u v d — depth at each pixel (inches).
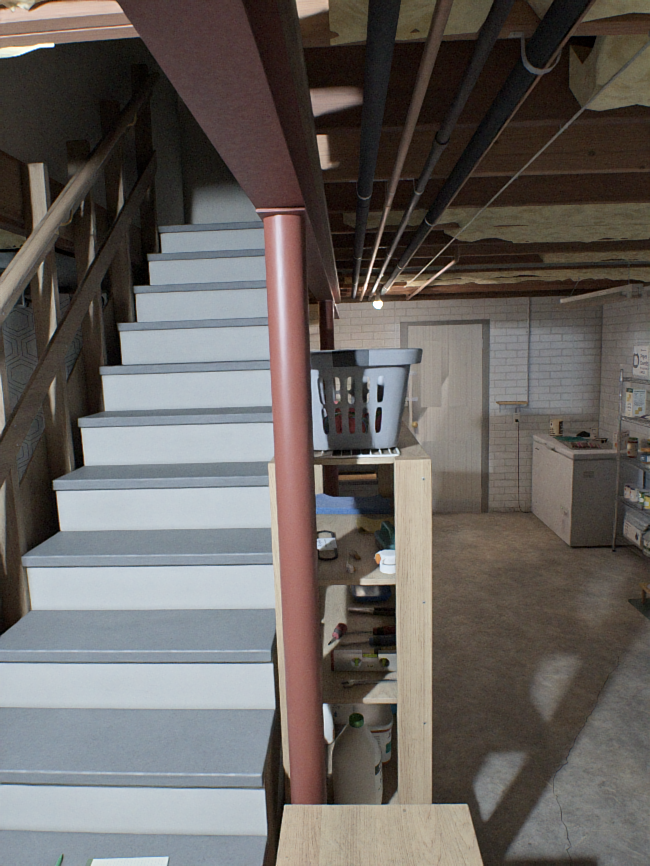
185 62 22.38
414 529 57.55
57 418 88.47
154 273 127.89
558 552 199.64
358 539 72.64
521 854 81.38
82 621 73.28
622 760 99.10
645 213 87.85
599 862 79.33
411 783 61.81
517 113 50.63
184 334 110.05
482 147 51.37
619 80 42.16
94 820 59.16
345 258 130.39
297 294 48.92
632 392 184.88
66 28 33.40
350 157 66.83
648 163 65.58
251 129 29.69
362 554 67.35
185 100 25.87
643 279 183.38
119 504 84.74
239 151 32.97
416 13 34.08
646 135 65.13
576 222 94.20
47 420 88.58
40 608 77.09
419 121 51.07
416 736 60.94
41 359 81.15
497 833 85.25
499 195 81.86
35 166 82.98
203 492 83.95
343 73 50.72
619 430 191.96
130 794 58.50
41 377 80.20
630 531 189.33
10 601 76.31
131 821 58.99
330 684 65.03
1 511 74.46
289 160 34.91
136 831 59.15
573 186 81.26
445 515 247.81
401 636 59.30
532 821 87.14
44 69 92.72
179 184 169.97
